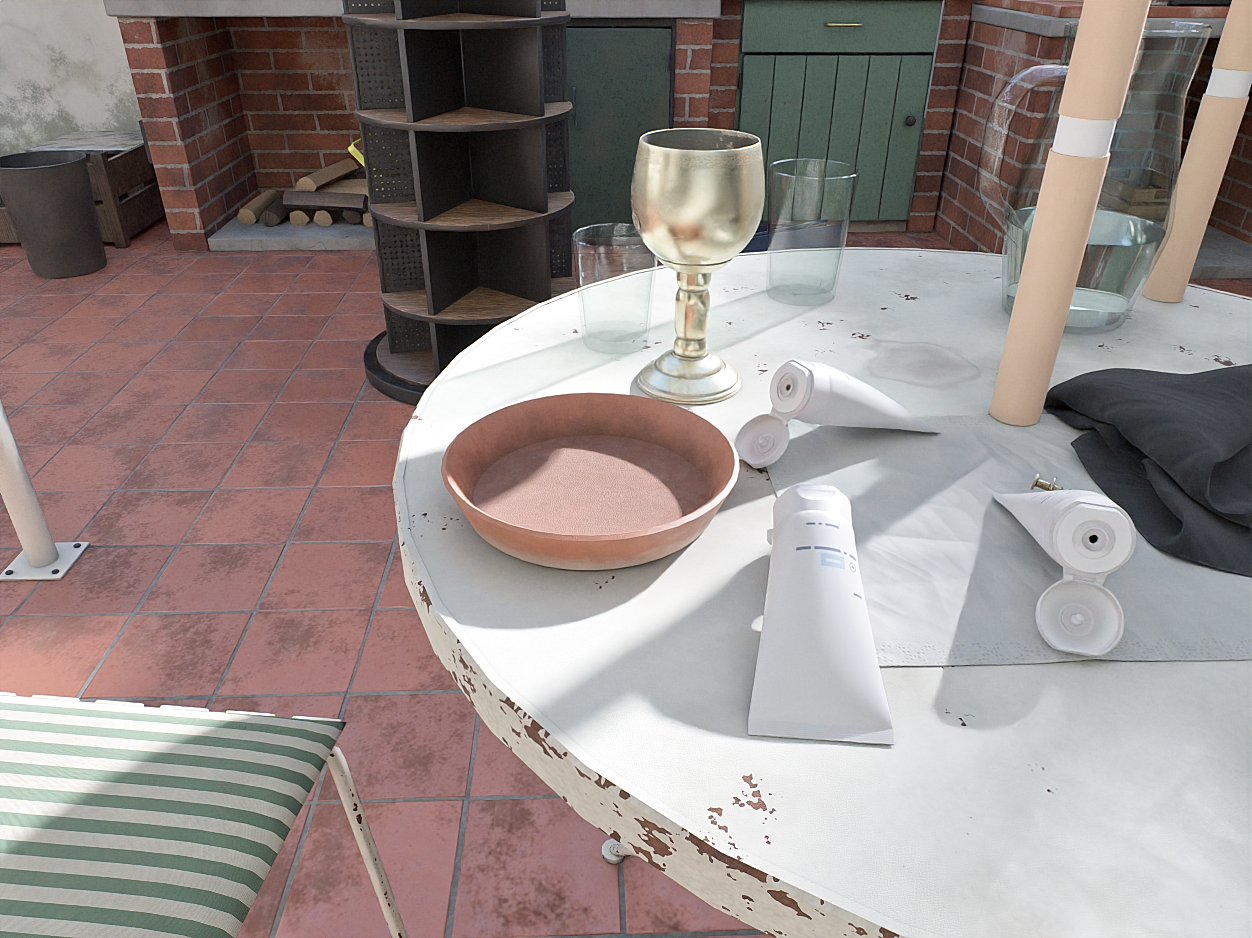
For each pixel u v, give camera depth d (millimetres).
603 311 735
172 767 647
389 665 1418
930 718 352
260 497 1841
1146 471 501
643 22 2947
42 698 718
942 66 3227
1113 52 455
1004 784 325
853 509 480
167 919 549
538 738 348
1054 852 301
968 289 786
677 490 488
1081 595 389
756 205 536
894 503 485
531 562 436
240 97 3592
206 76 3270
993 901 285
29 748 662
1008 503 458
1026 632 395
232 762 653
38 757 654
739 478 509
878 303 755
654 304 750
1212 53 3453
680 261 551
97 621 1505
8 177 2817
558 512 469
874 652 358
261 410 2178
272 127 3653
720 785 324
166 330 2616
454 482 456
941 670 376
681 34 2969
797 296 769
